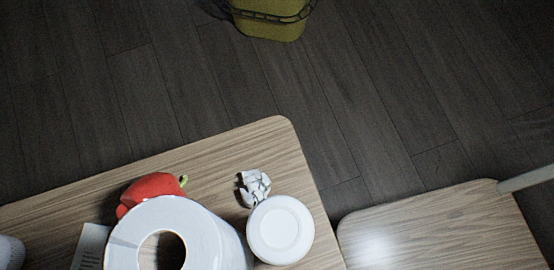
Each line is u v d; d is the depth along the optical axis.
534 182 0.808
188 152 0.666
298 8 1.361
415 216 0.908
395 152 1.420
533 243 0.881
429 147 1.421
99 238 0.627
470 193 0.918
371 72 1.517
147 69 1.561
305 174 0.646
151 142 1.471
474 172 1.388
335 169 1.411
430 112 1.459
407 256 0.883
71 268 0.616
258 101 1.502
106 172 0.662
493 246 0.882
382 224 0.905
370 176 1.399
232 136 0.671
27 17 1.652
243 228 0.625
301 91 1.506
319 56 1.547
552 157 1.392
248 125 0.676
